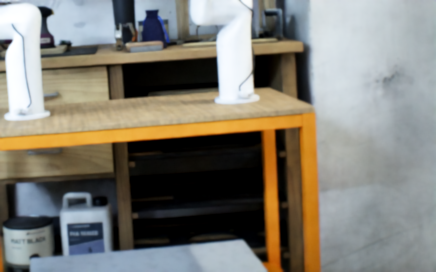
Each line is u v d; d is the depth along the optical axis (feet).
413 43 8.804
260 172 10.340
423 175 8.890
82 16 10.813
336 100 8.855
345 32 8.809
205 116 7.100
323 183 8.912
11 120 7.592
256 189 9.367
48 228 9.275
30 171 8.927
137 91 10.271
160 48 8.861
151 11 9.233
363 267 8.963
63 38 10.834
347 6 8.791
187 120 7.091
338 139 8.880
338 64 8.831
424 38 8.798
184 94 9.329
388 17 8.791
